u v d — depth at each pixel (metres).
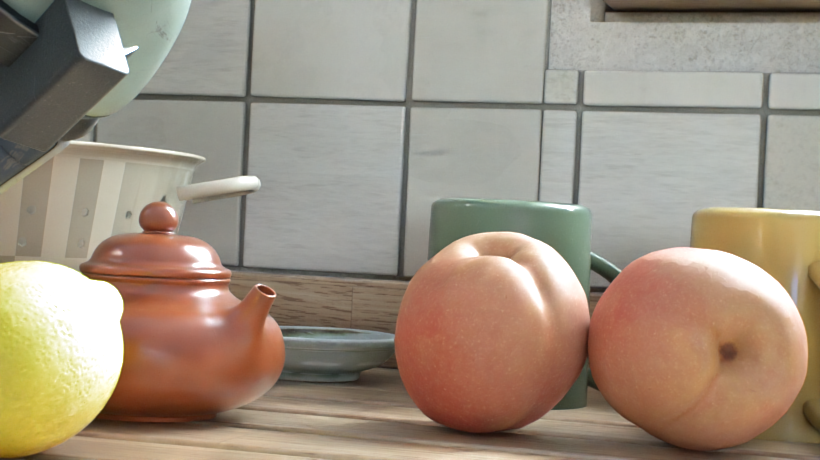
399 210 0.934
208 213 0.970
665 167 0.887
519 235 0.643
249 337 0.603
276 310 0.932
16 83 0.357
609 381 0.599
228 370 0.597
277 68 0.958
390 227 0.935
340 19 0.947
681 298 0.585
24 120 0.356
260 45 0.962
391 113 0.936
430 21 0.930
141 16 0.371
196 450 0.542
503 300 0.599
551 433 0.645
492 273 0.605
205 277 0.617
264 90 0.961
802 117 0.865
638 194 0.891
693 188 0.882
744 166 0.874
